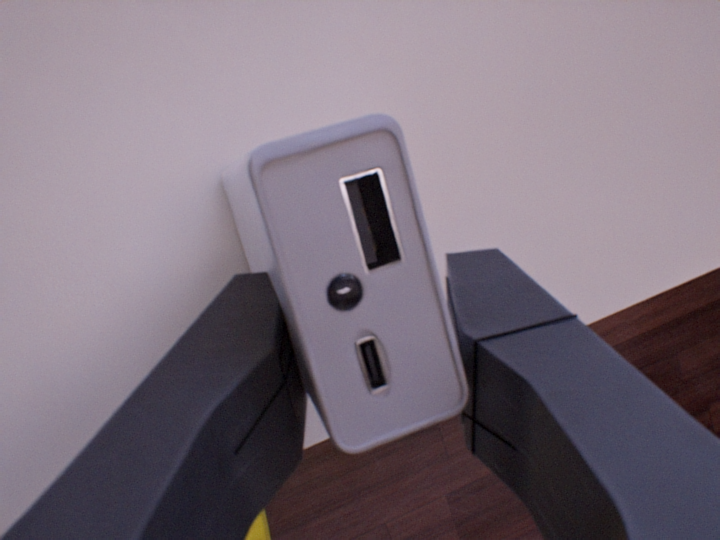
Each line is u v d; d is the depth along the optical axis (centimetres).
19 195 16.9
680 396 116.4
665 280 22.7
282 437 9.6
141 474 7.3
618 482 6.5
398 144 8.1
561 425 7.2
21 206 16.9
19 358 17.5
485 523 109.2
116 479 7.3
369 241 8.3
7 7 16.2
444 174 19.9
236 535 8.9
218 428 8.2
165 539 7.1
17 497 18.0
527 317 8.8
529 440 8.3
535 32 20.1
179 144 17.7
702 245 23.0
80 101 16.9
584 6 20.4
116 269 17.8
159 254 18.0
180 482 7.4
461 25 19.4
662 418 7.1
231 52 17.8
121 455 7.6
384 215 8.5
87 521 6.8
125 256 17.8
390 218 8.3
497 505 109.3
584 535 7.3
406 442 103.0
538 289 9.2
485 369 8.6
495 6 19.6
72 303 17.6
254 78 18.0
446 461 105.4
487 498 108.6
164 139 17.6
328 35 18.4
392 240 8.5
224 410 8.2
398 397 8.6
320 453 99.3
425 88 19.4
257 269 13.8
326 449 99.5
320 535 101.3
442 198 20.0
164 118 17.5
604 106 21.1
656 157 21.9
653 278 22.6
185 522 7.6
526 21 19.9
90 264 17.6
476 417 9.4
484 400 9.0
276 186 7.8
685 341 114.9
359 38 18.6
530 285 9.3
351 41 18.6
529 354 8.2
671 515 6.1
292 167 7.8
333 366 8.3
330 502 101.0
